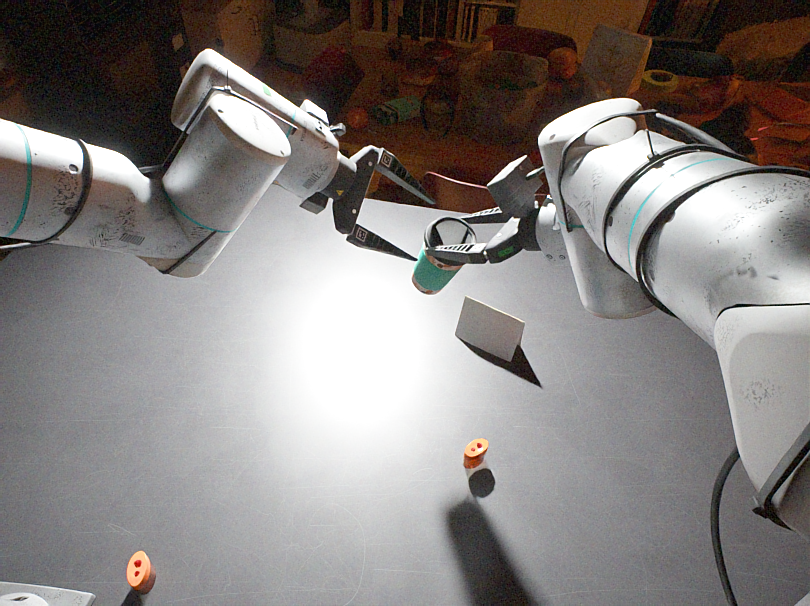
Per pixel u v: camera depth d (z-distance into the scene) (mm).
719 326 290
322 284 1360
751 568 941
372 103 2145
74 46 2321
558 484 1025
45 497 988
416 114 2067
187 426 1087
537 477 1033
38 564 917
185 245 638
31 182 495
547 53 2604
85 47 2317
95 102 2494
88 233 551
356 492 1005
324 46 3782
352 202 776
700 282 311
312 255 1430
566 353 1233
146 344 1221
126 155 2675
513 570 922
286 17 3871
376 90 2216
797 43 3124
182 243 634
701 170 362
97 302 1301
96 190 537
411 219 1539
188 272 677
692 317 328
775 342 242
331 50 2405
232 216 633
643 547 953
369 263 1415
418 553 936
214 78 624
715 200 326
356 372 1183
